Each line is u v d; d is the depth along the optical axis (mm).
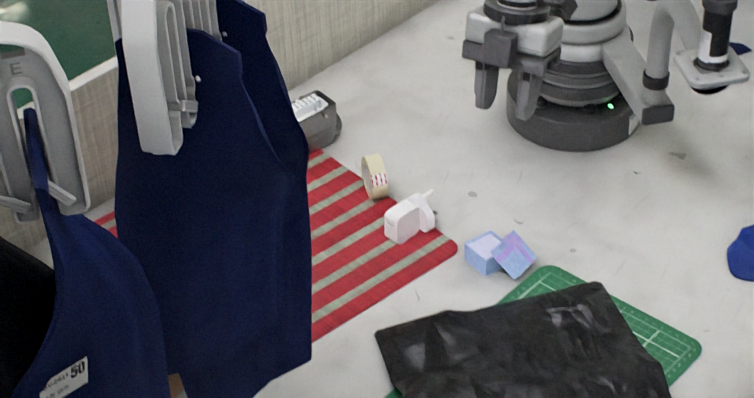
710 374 1451
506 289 1566
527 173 1731
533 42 1437
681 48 1945
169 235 1140
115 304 1093
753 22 1994
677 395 1429
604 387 1408
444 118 1830
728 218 1650
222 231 1167
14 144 946
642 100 1597
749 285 1556
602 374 1419
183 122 1057
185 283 1166
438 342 1481
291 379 1468
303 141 1199
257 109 1158
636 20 2007
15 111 929
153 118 1011
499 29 1448
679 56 1344
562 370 1425
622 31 1715
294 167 1245
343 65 1937
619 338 1487
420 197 1628
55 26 3424
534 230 1645
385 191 1673
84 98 1615
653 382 1422
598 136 1747
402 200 1698
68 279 1016
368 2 1940
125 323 1106
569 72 1705
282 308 1289
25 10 3493
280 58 1850
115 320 1095
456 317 1515
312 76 1918
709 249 1607
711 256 1597
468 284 1575
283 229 1296
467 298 1557
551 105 1765
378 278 1586
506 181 1720
